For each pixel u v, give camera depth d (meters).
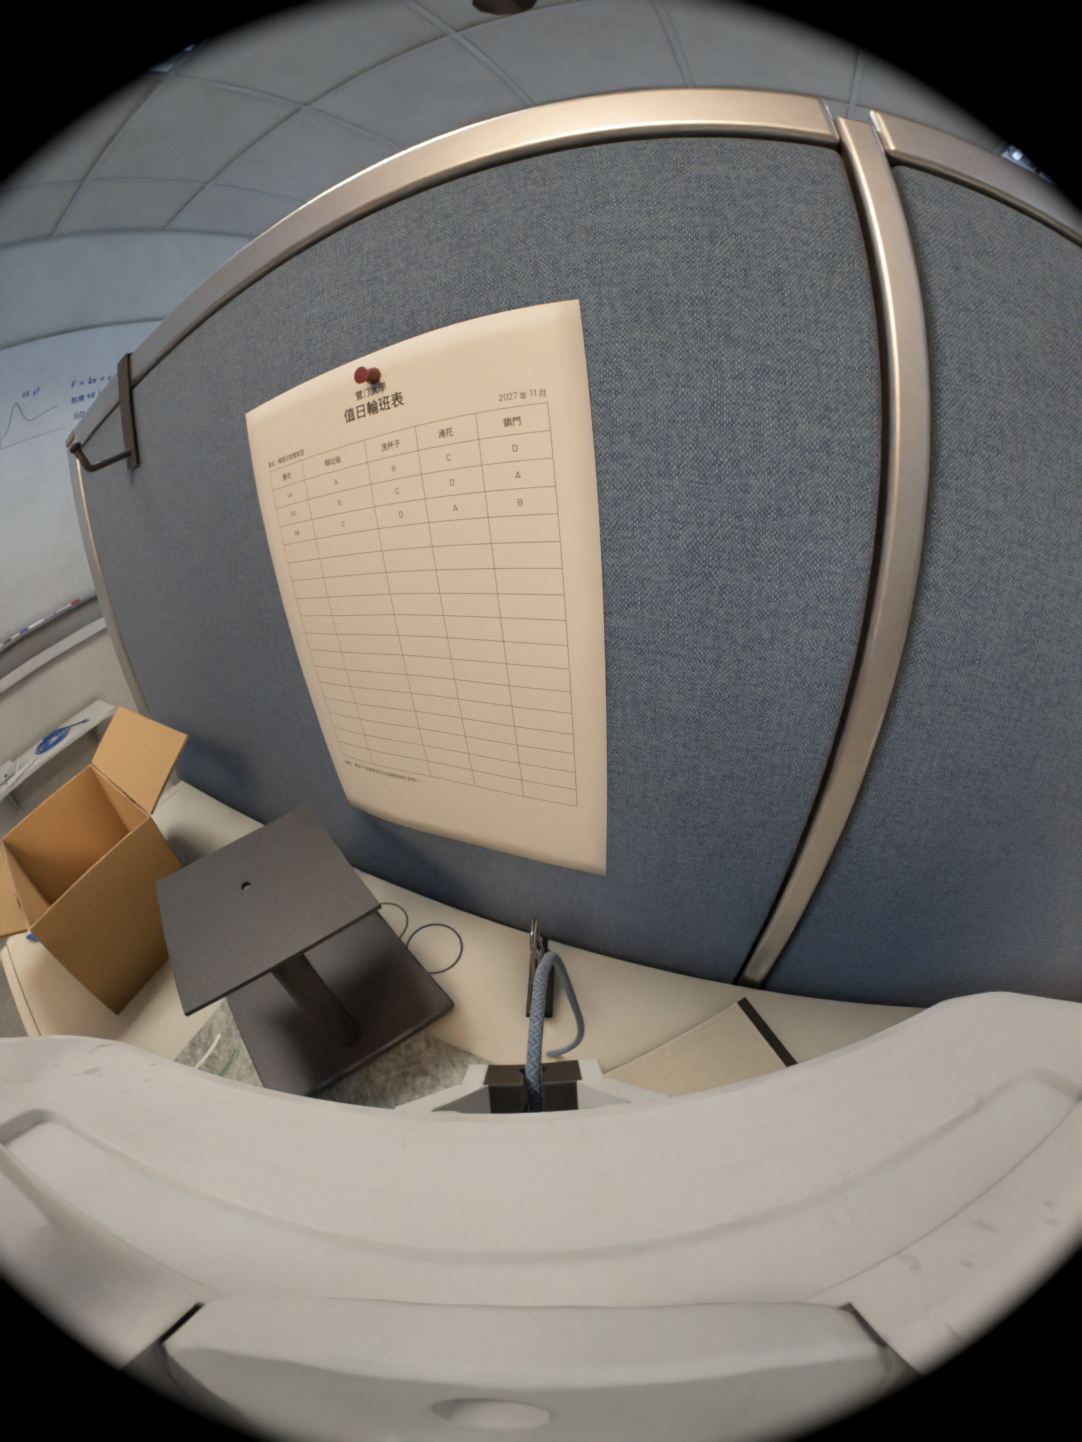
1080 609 0.092
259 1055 0.238
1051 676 0.113
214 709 0.399
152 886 0.299
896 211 0.051
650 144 0.073
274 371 0.189
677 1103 0.058
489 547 0.201
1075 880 0.133
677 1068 0.233
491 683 0.241
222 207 0.830
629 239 0.106
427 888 0.384
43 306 0.531
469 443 0.178
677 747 0.217
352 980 0.298
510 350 0.149
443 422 0.176
